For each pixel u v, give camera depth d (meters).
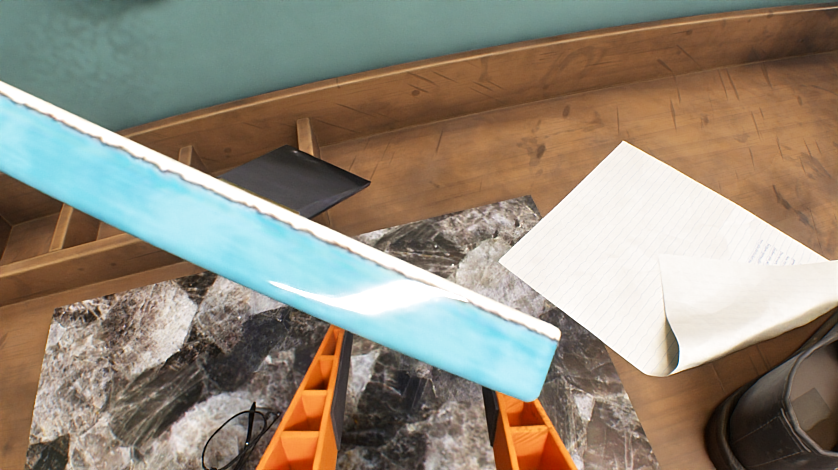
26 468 0.314
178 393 0.349
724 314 0.346
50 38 0.352
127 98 0.418
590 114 0.509
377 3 0.411
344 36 0.429
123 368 0.363
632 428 0.311
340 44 0.435
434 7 0.427
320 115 0.473
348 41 0.434
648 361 0.339
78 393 0.351
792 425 0.224
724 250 0.391
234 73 0.430
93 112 0.418
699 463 0.294
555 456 0.124
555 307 0.372
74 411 0.342
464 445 0.314
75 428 0.334
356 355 0.360
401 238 0.423
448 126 0.512
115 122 0.434
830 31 0.537
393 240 0.423
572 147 0.480
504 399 0.143
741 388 0.296
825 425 0.271
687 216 0.416
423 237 0.422
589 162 0.466
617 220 0.419
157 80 0.413
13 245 0.457
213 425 0.332
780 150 0.460
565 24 0.474
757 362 0.331
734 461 0.269
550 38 0.474
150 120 0.444
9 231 0.466
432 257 0.409
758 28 0.510
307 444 0.127
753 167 0.448
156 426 0.333
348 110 0.477
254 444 0.323
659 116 0.501
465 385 0.340
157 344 0.375
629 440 0.307
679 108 0.508
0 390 0.356
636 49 0.499
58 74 0.378
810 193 0.423
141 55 0.390
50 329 0.389
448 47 0.466
